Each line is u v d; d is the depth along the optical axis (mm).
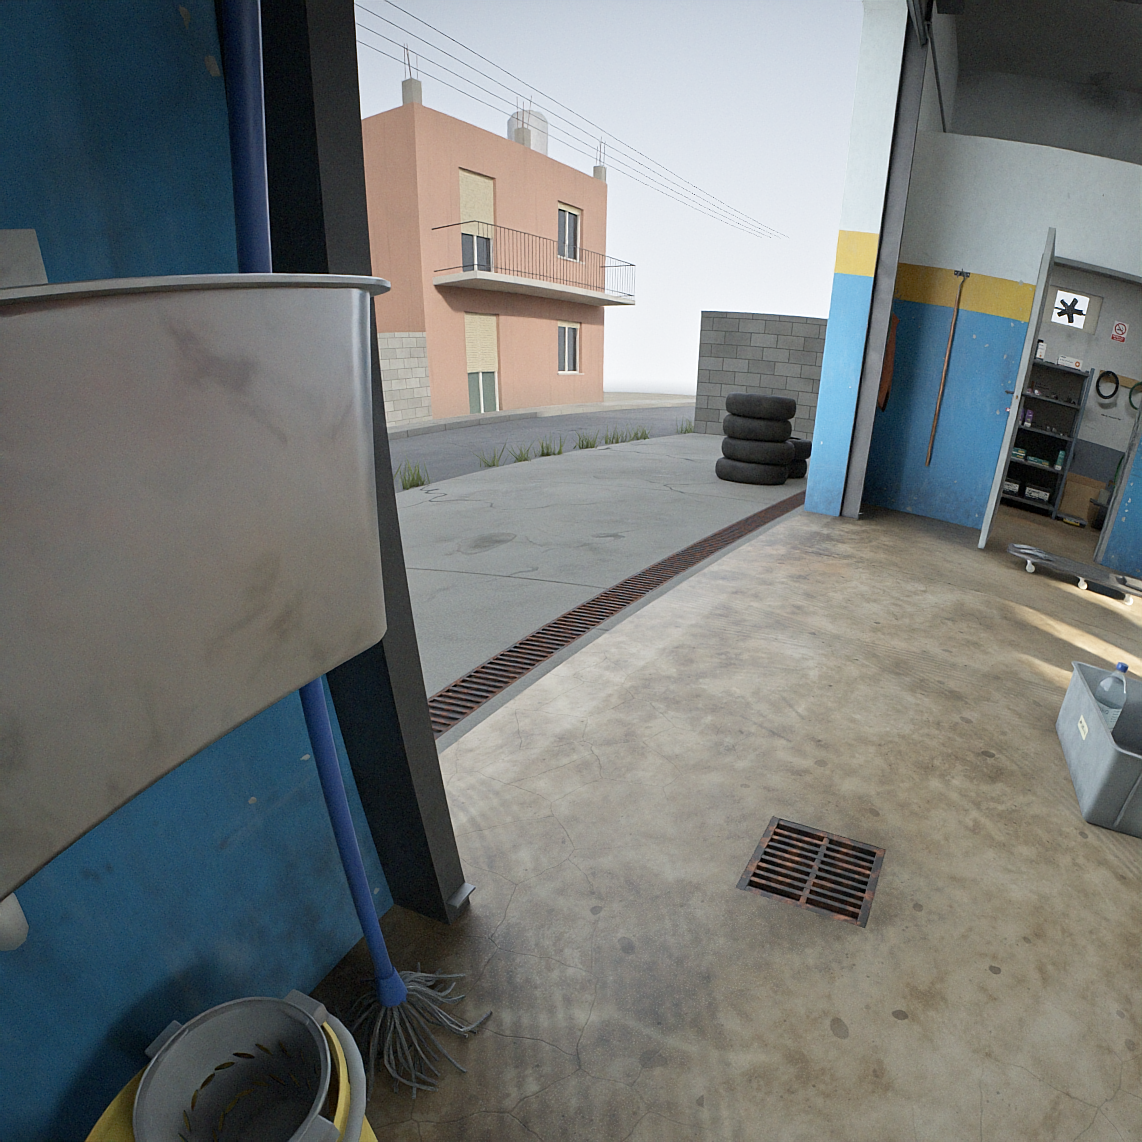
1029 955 1138
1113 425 5076
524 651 1967
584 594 2396
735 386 8055
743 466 4698
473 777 1437
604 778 1453
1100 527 5824
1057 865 1340
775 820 1377
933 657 2152
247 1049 637
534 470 5065
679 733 1616
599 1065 934
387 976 846
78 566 188
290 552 288
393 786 920
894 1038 995
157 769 264
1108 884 1307
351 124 359
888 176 2439
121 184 297
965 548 3706
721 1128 874
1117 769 1350
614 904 1170
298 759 824
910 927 1172
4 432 137
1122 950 1162
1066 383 5000
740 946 1116
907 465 4252
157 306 161
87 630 203
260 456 244
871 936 1150
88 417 162
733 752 1564
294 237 416
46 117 220
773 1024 1004
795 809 1410
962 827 1411
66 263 300
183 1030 585
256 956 850
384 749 874
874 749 1628
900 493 4418
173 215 351
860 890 1248
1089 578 3268
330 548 312
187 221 365
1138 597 3517
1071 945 1163
